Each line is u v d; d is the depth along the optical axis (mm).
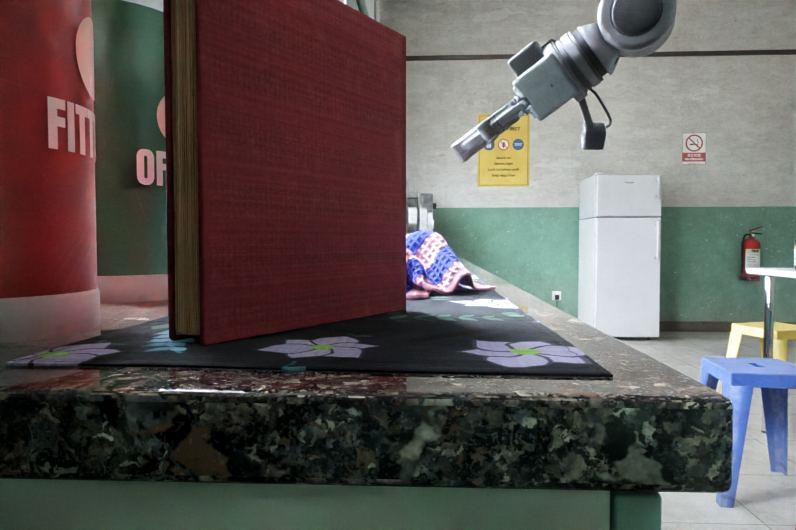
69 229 349
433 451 212
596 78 616
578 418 209
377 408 212
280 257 341
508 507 221
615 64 627
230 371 248
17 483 231
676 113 5638
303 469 214
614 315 5138
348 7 389
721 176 5640
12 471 220
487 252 5780
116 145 523
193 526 228
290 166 346
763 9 5559
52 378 236
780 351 2875
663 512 1906
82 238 361
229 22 306
